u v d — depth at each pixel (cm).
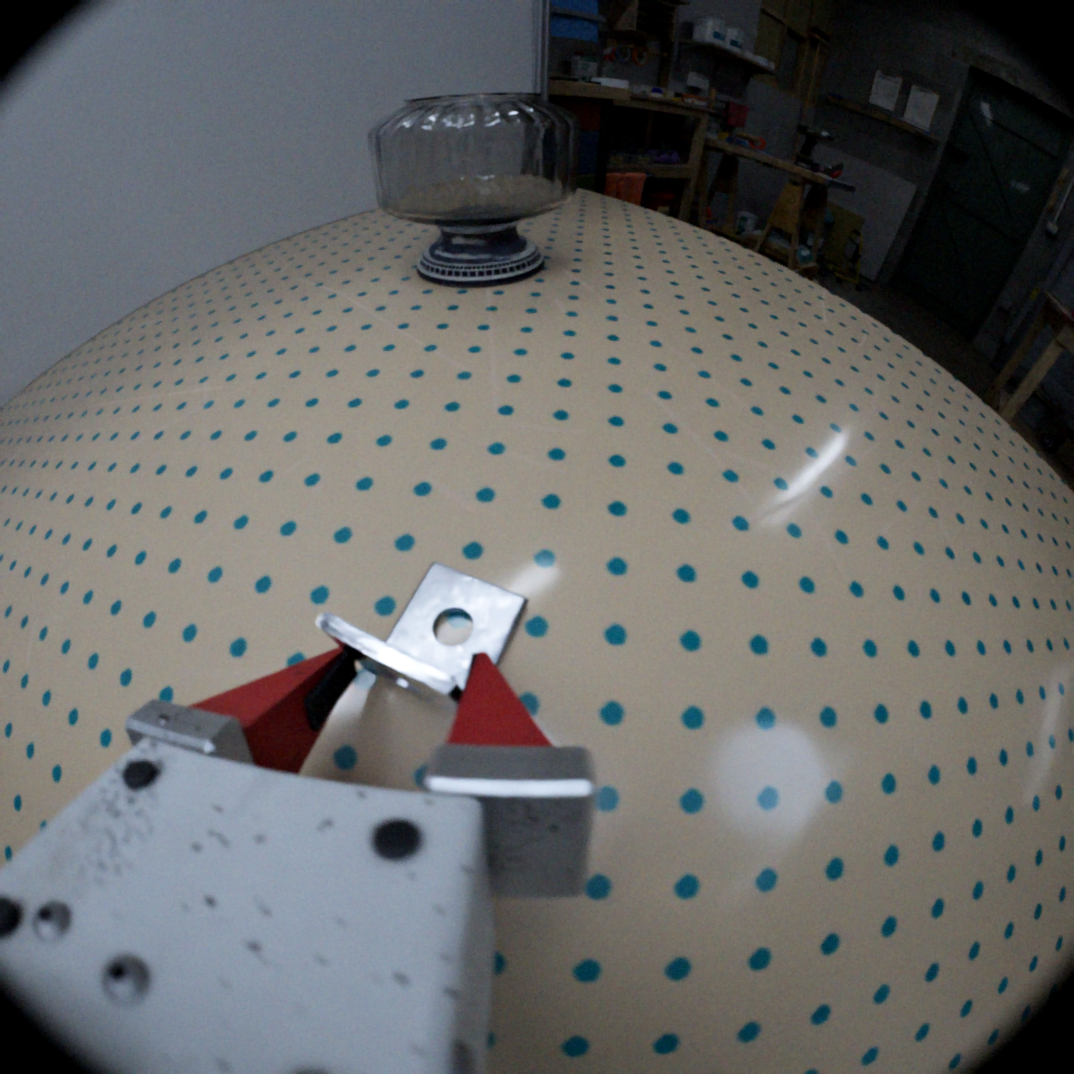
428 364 24.8
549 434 21.3
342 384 23.9
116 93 16.5
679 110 126.9
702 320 29.2
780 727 13.3
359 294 31.2
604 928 9.8
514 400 22.8
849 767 12.2
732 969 8.6
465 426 21.6
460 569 16.9
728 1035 7.1
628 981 8.7
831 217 214.7
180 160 27.8
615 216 45.3
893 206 194.8
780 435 22.0
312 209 43.6
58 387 28.0
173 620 15.1
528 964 9.1
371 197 47.3
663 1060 6.8
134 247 31.1
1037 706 12.0
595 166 101.4
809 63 153.8
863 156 190.7
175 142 25.8
